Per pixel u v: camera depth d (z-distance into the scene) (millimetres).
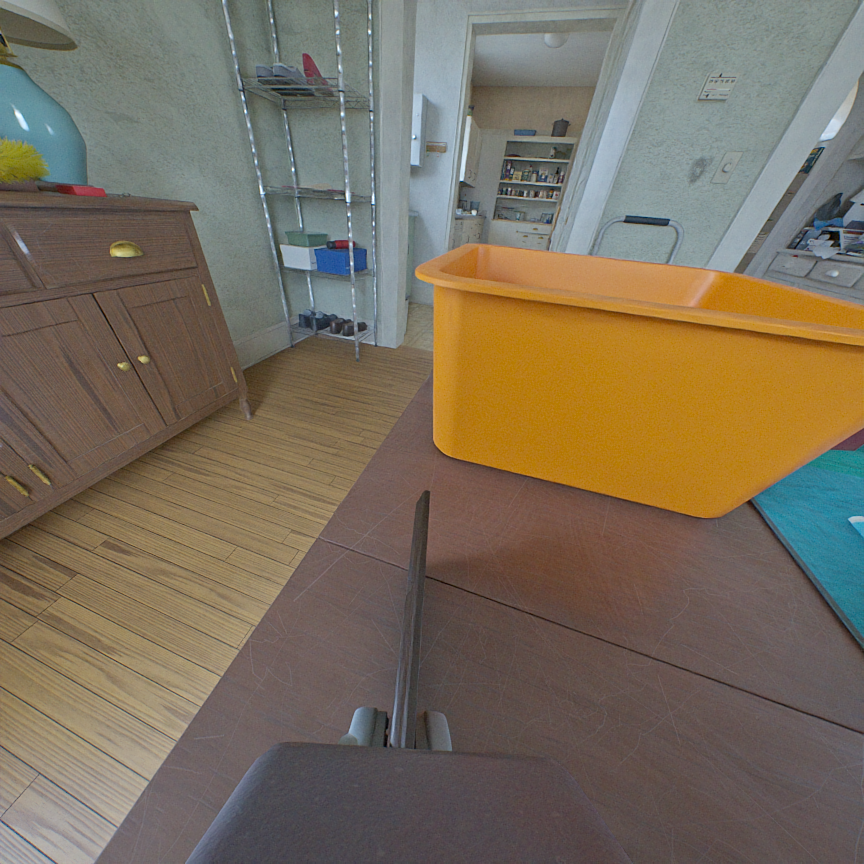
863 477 285
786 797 119
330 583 172
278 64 1400
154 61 1188
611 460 217
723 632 166
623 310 145
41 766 581
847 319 190
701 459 196
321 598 165
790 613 178
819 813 116
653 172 1459
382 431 1522
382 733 83
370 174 1822
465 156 4758
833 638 168
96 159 1102
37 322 746
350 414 1623
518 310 169
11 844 511
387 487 234
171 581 870
